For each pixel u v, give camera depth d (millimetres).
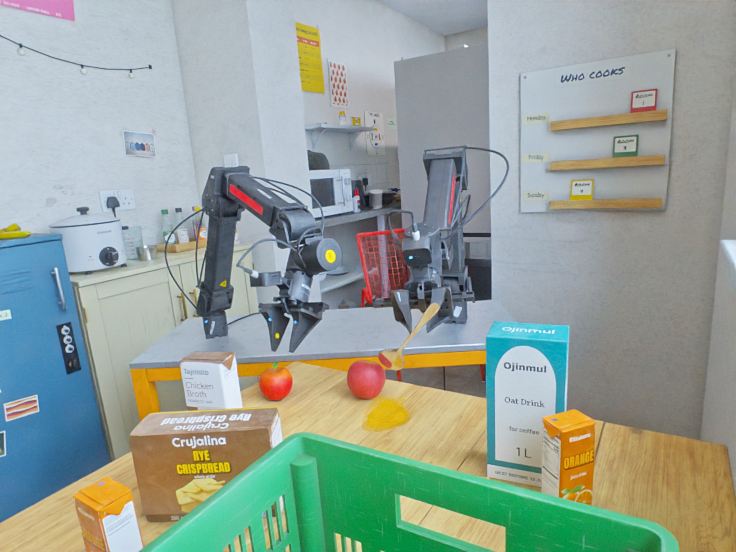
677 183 1286
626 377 1470
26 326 1422
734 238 982
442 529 534
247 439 547
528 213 1517
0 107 1624
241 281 2149
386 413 800
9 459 1403
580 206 1392
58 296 1494
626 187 1344
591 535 311
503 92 1474
